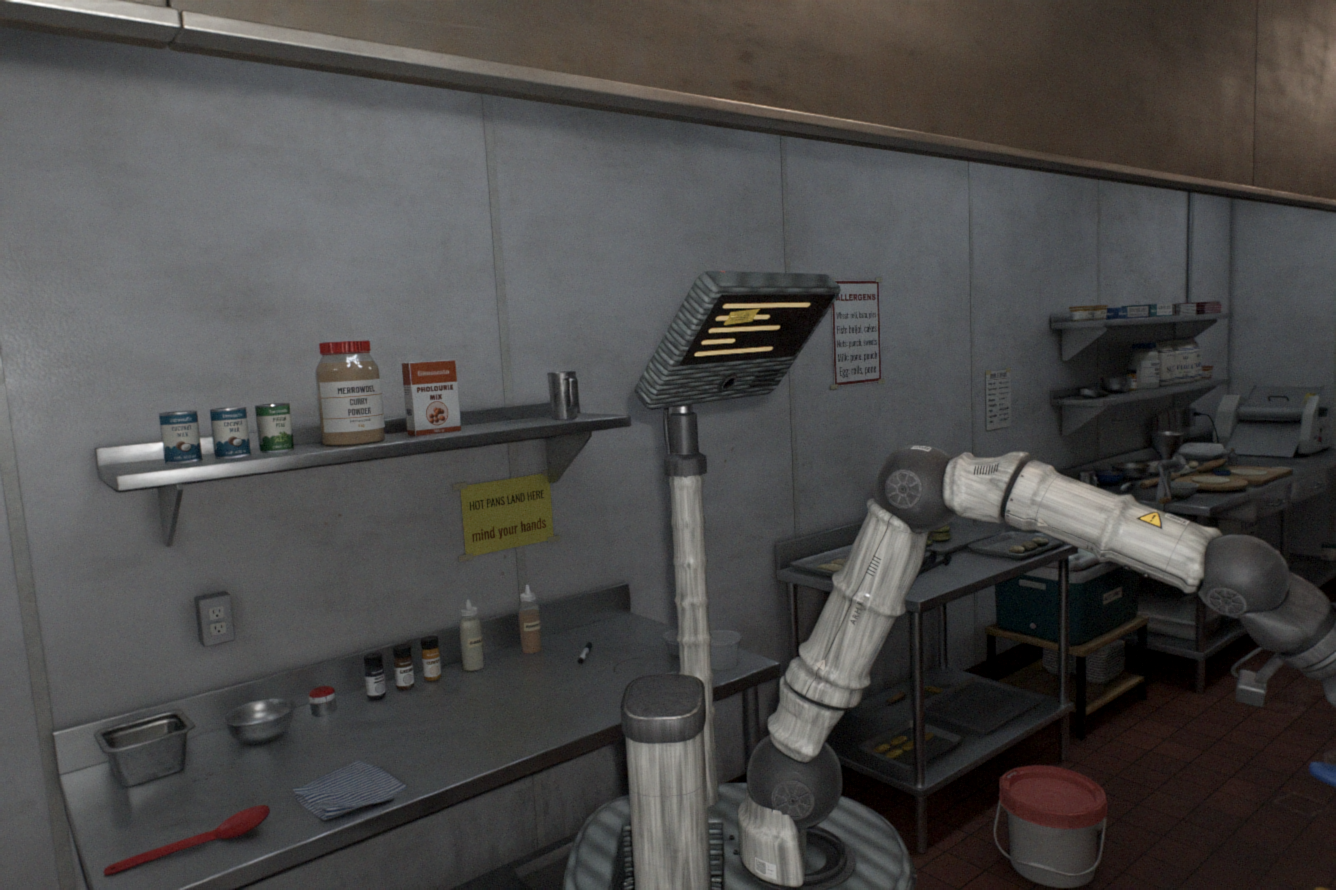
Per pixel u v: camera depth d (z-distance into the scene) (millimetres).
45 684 2001
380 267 2420
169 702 2147
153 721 2069
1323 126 1948
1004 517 948
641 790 1050
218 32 570
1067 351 4669
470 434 2305
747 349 1121
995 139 1170
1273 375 5899
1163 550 844
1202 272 5744
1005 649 4524
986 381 4267
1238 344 6036
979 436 4265
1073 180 4670
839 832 1172
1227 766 3564
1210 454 5349
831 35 965
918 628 2988
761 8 899
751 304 1048
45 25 540
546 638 2776
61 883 2042
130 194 2049
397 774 1932
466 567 2631
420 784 1882
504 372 2668
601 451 2907
